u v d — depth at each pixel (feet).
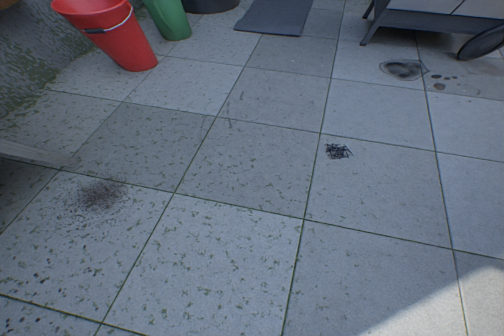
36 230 1.563
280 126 2.121
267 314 1.302
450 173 1.840
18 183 1.766
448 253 1.492
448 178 1.813
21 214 1.626
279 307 1.321
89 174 1.811
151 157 1.907
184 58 2.727
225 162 1.886
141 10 3.408
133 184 1.776
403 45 2.908
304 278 1.405
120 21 1.900
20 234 1.547
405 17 2.392
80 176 1.804
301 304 1.328
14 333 1.246
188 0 3.151
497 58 2.760
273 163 1.884
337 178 1.808
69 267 1.434
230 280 1.398
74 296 1.347
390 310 1.314
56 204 1.670
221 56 2.747
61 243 1.516
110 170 1.833
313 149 1.968
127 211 1.643
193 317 1.291
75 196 1.707
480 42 2.429
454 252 1.501
